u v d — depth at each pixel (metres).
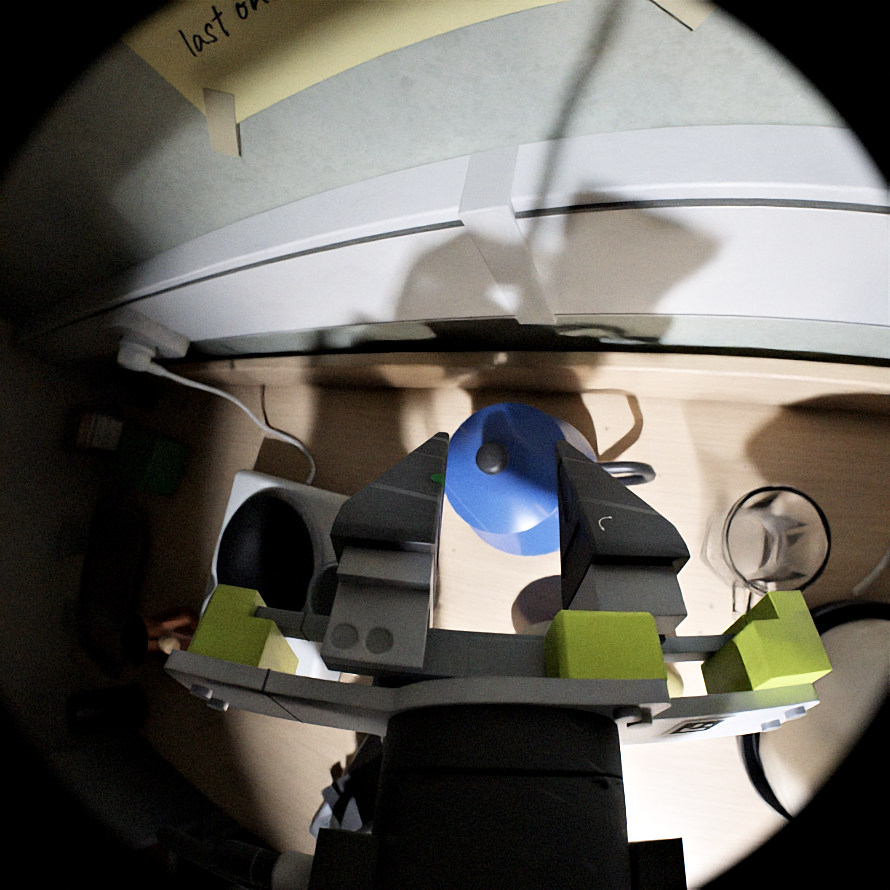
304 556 0.386
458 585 0.388
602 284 0.204
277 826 0.393
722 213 0.138
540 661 0.090
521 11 0.112
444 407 0.445
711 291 0.185
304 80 0.151
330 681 0.086
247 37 0.129
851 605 0.231
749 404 0.319
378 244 0.209
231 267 0.258
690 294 0.193
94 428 0.632
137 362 0.373
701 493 0.320
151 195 0.240
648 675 0.074
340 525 0.104
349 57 0.138
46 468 0.655
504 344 0.388
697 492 0.322
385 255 0.217
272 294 0.282
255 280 0.265
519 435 0.279
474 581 0.383
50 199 0.242
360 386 0.502
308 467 0.504
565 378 0.358
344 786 0.355
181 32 0.124
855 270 0.137
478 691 0.074
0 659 0.553
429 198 0.186
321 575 0.330
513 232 0.180
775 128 0.122
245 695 0.089
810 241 0.133
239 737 0.447
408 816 0.062
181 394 0.677
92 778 0.590
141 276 0.318
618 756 0.073
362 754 0.367
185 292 0.297
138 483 0.564
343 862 0.060
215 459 0.588
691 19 0.096
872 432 0.266
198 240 0.283
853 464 0.269
